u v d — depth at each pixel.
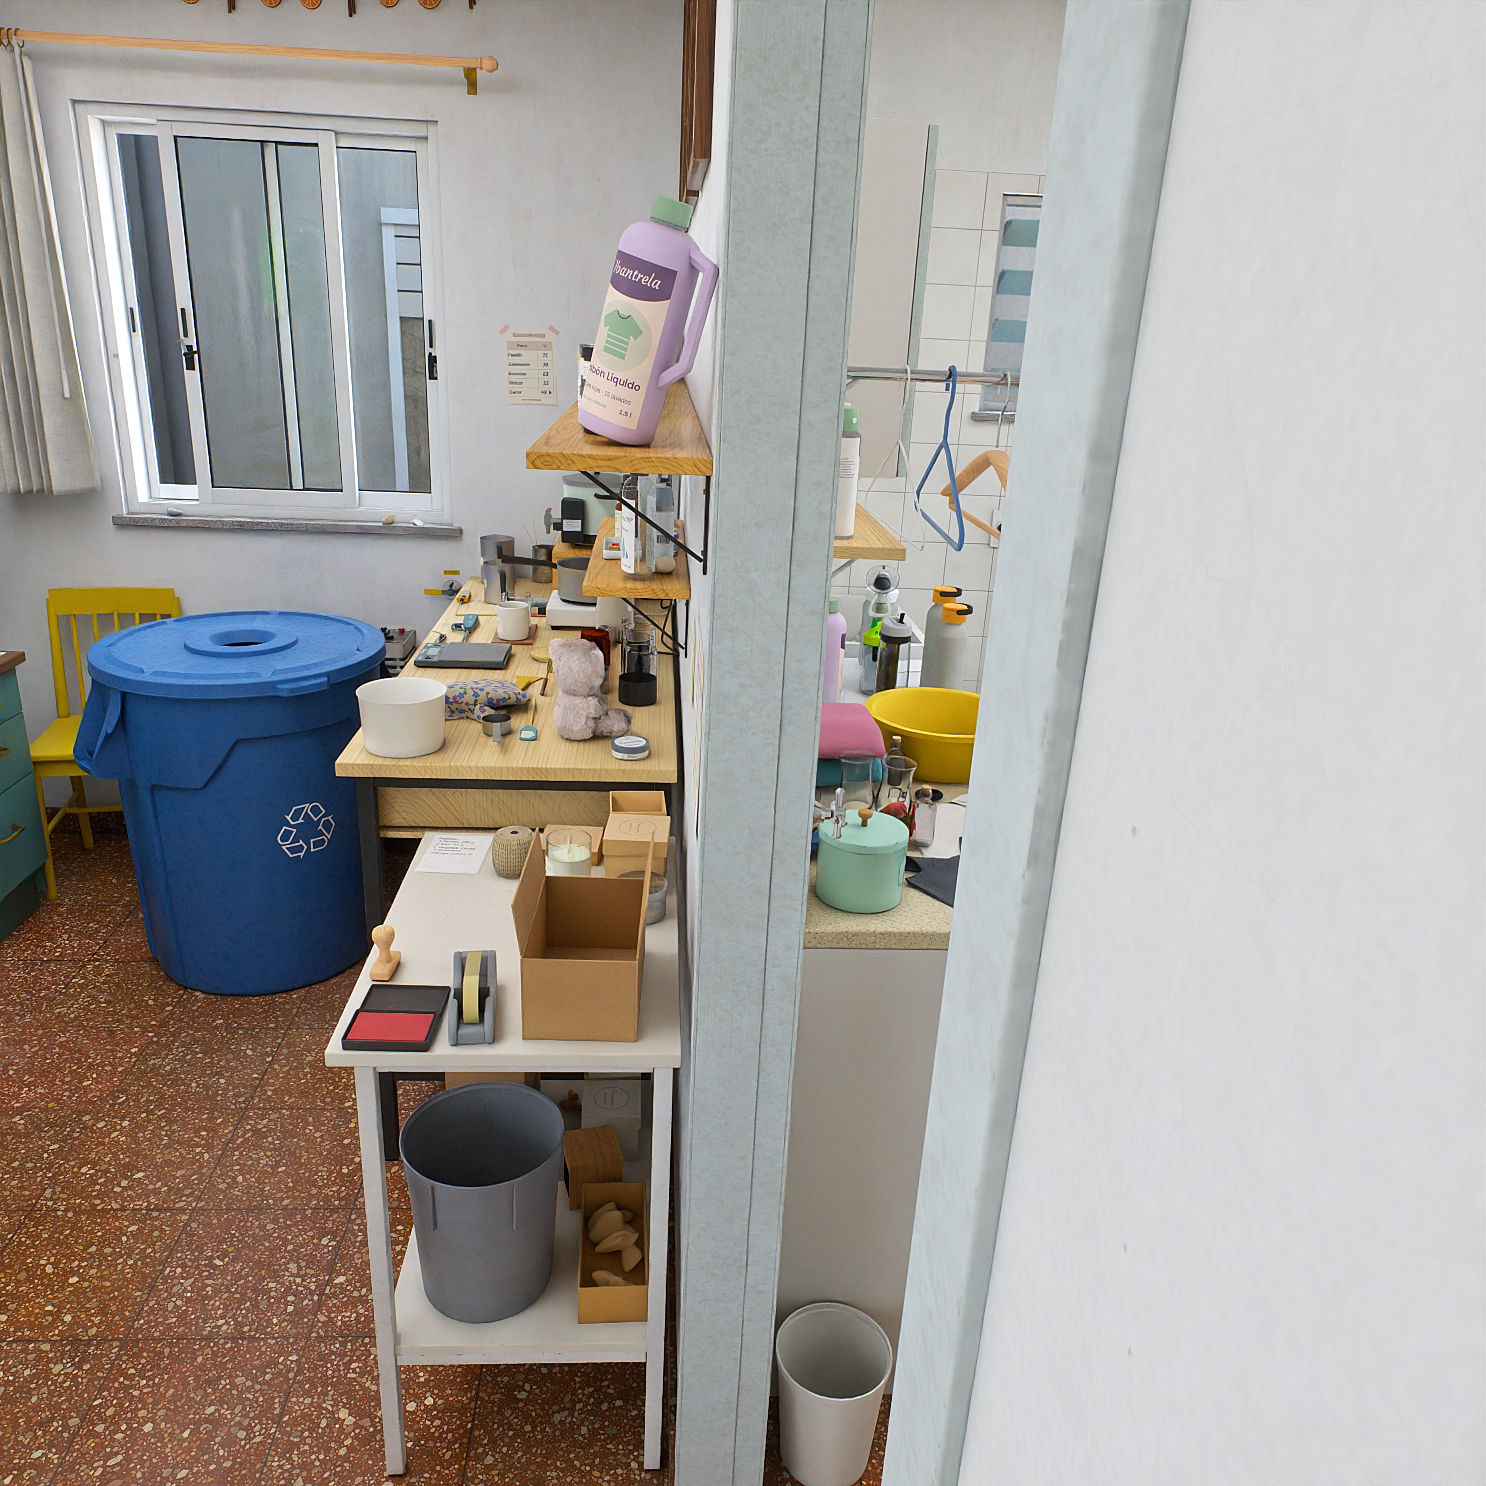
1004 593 0.194
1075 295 0.164
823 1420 1.700
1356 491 0.105
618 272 1.296
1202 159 0.137
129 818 2.905
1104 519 0.162
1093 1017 0.164
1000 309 5.280
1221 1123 0.127
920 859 1.800
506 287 3.284
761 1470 1.691
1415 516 0.097
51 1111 2.497
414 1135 1.742
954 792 2.115
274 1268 2.120
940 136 3.213
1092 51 0.159
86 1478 1.730
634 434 1.350
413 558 3.536
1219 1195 0.127
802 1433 1.730
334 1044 1.480
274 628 2.993
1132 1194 0.150
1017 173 3.257
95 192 3.167
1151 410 0.149
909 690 2.337
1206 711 0.133
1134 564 0.153
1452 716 0.092
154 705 2.627
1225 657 0.129
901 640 2.489
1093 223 0.157
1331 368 0.109
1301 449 0.114
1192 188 0.139
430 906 1.831
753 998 1.407
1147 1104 0.146
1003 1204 0.203
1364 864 0.103
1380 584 0.101
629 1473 1.776
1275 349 0.120
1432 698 0.094
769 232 1.110
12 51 3.019
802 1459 1.752
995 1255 0.207
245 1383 1.893
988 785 0.200
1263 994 0.119
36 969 3.013
